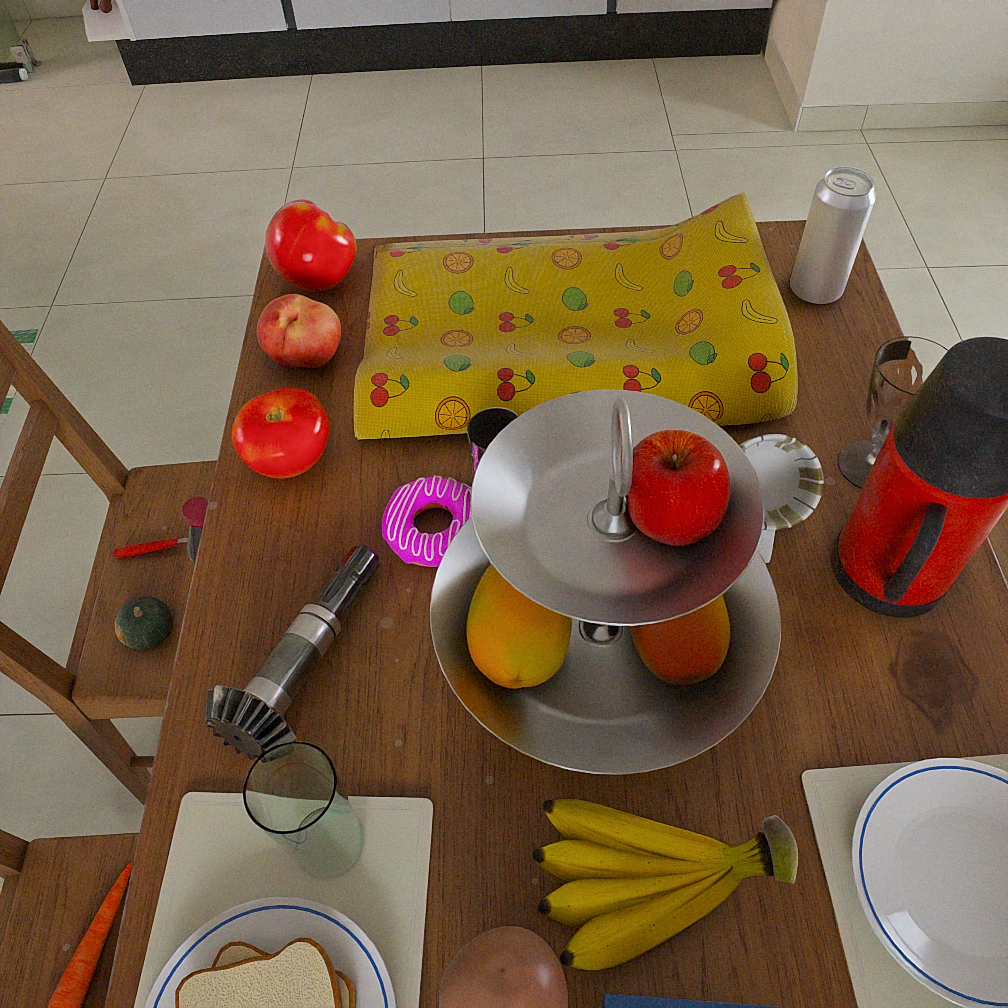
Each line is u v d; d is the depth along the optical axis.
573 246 1.147
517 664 0.705
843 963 0.658
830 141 2.604
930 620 0.824
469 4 2.740
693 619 0.722
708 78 2.836
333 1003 0.616
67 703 1.160
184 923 0.686
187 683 0.815
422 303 1.088
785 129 2.648
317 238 1.052
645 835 0.682
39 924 0.983
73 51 3.121
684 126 2.675
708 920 0.680
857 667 0.799
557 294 1.092
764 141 2.614
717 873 0.654
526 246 1.151
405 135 2.702
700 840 0.677
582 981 0.658
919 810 0.708
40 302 2.307
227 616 0.855
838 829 0.710
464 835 0.725
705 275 1.038
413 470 0.953
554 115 2.737
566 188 2.509
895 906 0.665
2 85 3.001
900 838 0.697
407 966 0.663
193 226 2.473
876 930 0.648
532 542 0.652
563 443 0.696
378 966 0.648
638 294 1.088
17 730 1.602
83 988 0.923
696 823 0.724
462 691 0.724
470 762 0.761
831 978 0.652
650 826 0.690
